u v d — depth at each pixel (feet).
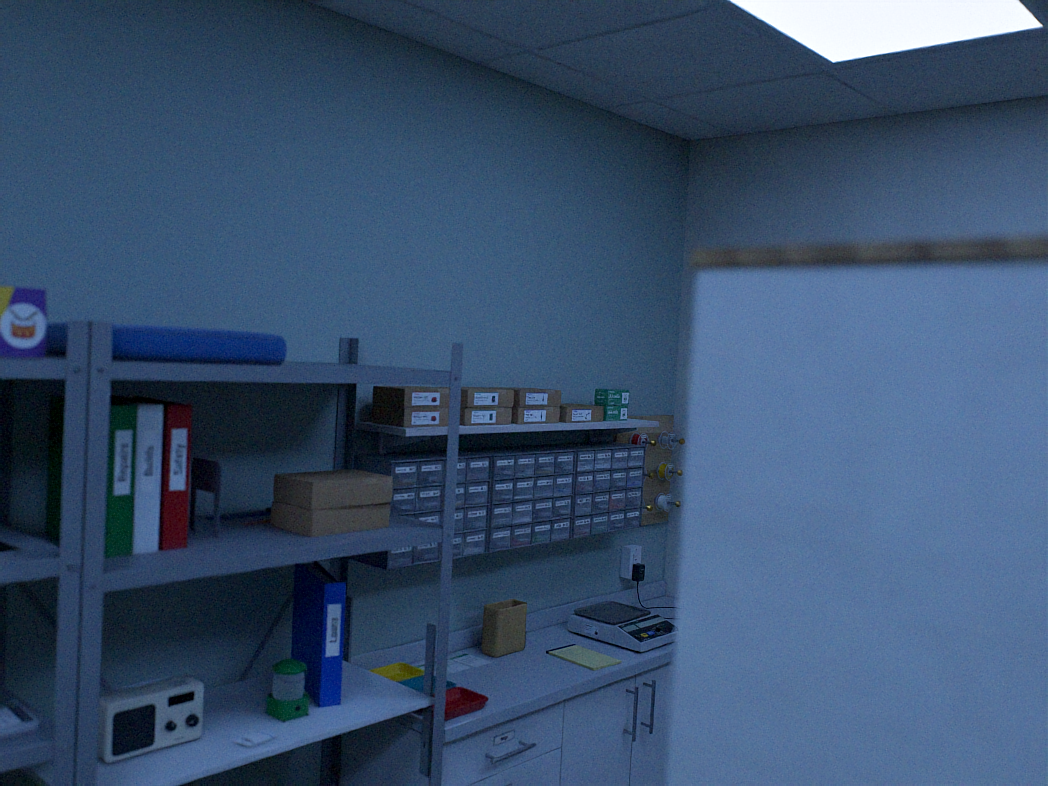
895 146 10.623
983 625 2.633
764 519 3.076
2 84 6.379
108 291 6.991
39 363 5.288
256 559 6.390
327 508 7.117
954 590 2.685
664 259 12.180
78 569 5.514
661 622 10.622
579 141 10.794
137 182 7.096
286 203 8.045
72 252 6.785
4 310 5.258
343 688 7.886
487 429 8.961
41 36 6.538
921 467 2.747
